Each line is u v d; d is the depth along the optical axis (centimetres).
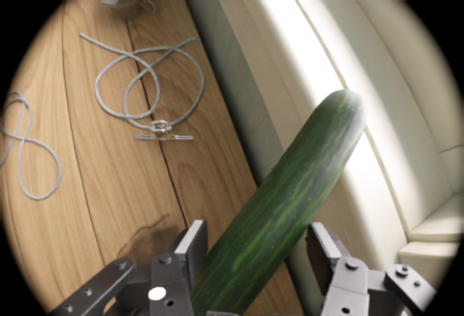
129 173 35.9
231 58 39.3
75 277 30.4
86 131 35.8
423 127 19.0
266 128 34.9
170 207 36.1
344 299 5.7
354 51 19.1
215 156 39.8
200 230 11.5
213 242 36.3
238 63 37.1
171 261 8.6
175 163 37.9
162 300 5.9
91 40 39.1
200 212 37.0
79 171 34.6
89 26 40.3
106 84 38.4
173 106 40.2
